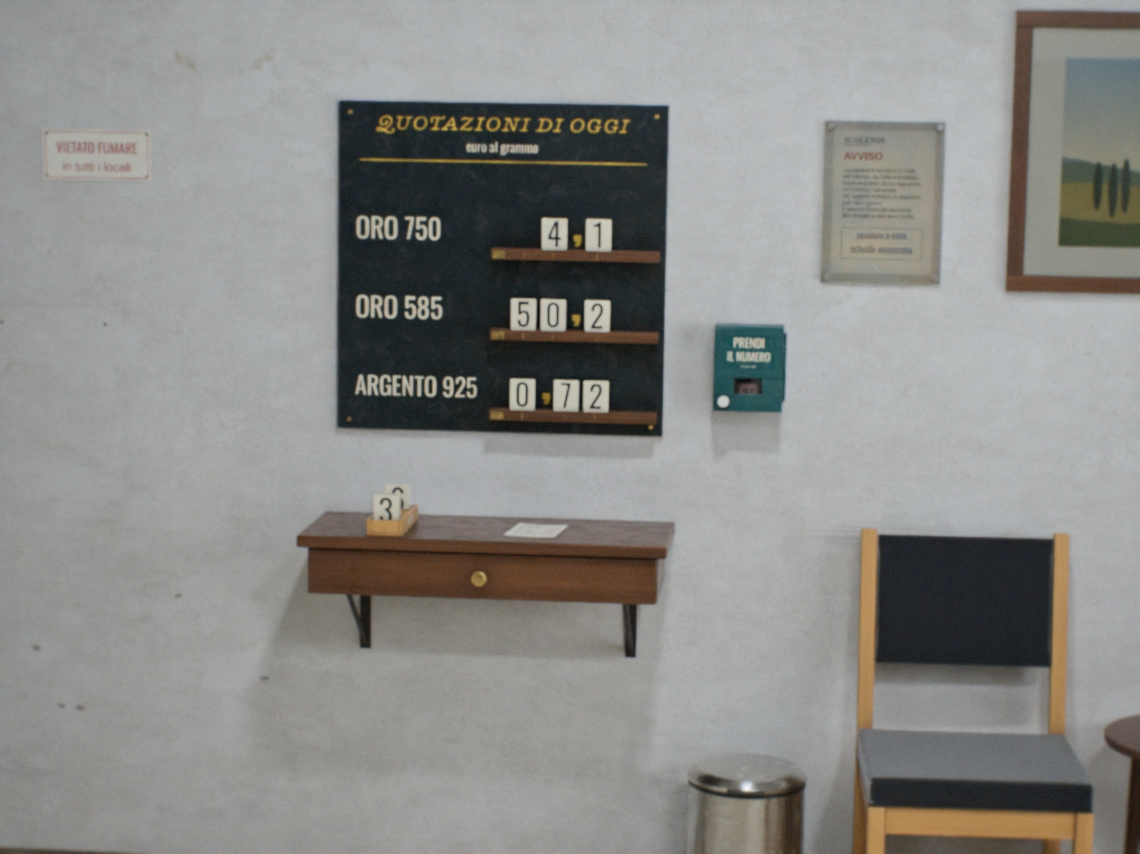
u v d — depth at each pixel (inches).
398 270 202.03
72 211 204.72
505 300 201.52
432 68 200.39
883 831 183.93
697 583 203.78
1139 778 195.76
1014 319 198.57
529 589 193.16
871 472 201.24
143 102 202.99
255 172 202.86
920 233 197.95
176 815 210.61
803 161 198.54
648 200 199.38
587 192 199.76
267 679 208.29
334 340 204.04
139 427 206.55
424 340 202.58
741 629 203.93
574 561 192.54
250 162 202.79
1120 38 194.56
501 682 206.43
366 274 202.33
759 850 194.72
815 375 200.66
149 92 202.84
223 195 203.35
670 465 202.73
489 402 202.73
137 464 206.97
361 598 206.41
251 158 202.74
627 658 205.15
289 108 201.91
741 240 199.82
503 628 205.82
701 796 196.11
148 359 205.73
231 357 205.04
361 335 203.02
